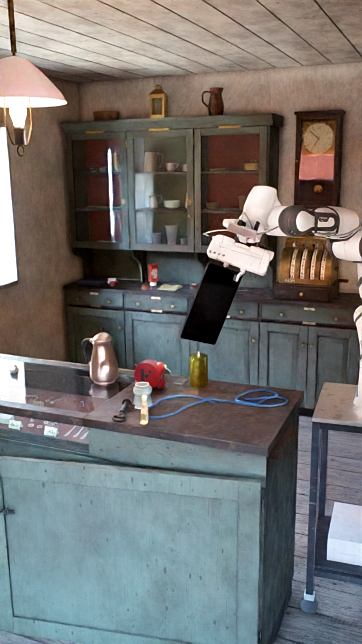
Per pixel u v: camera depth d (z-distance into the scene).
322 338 4.377
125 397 2.491
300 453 4.023
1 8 2.700
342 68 4.328
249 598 2.120
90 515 2.191
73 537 2.228
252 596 2.115
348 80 4.330
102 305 5.005
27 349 4.748
